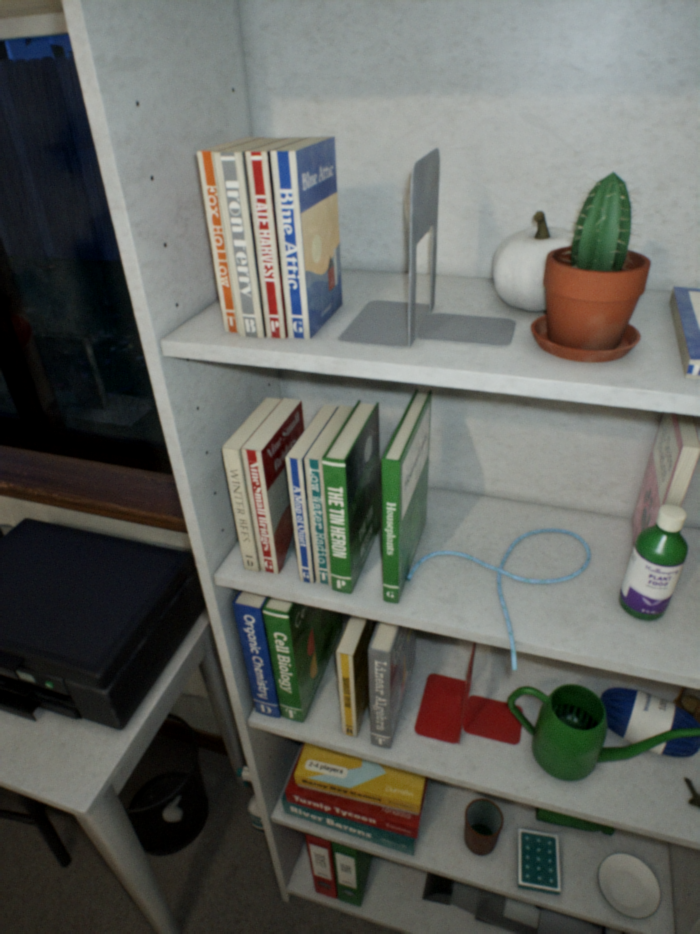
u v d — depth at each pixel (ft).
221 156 1.766
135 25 1.742
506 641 2.392
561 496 3.006
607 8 1.925
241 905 4.795
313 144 1.832
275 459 2.495
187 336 2.109
